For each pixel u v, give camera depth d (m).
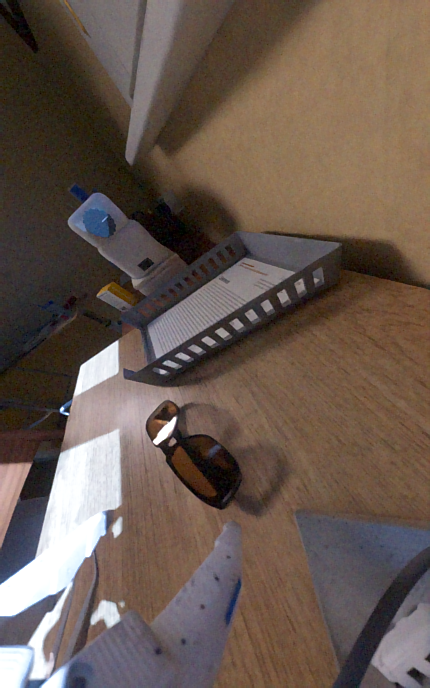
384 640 0.090
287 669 0.109
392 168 0.151
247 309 0.233
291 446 0.170
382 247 0.211
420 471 0.125
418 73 0.109
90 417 0.371
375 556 0.107
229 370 0.258
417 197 0.153
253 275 0.345
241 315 0.238
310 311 0.244
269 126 0.198
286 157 0.212
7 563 0.881
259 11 0.137
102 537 0.214
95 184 0.817
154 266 0.515
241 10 0.144
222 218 0.472
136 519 0.205
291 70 0.150
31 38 0.460
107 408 0.358
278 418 0.189
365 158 0.159
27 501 1.007
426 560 0.082
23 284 1.030
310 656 0.107
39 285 1.055
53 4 0.307
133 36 0.217
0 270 0.954
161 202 0.652
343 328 0.208
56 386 1.726
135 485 0.230
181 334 0.356
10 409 1.598
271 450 0.176
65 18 0.312
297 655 0.109
